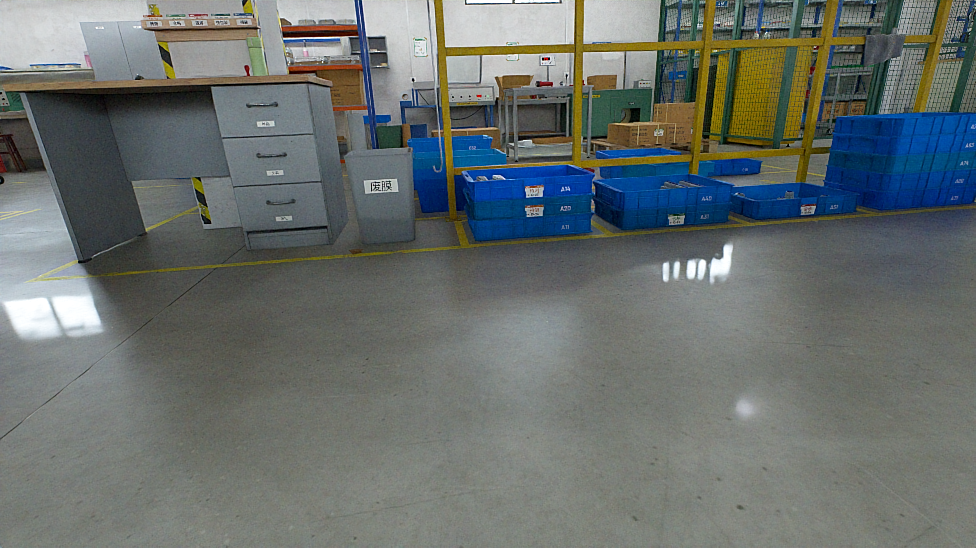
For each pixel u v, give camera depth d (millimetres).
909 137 2406
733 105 6008
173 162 2552
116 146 2483
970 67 5300
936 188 2528
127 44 6256
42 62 6549
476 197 2197
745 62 5670
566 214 2279
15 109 6217
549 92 5080
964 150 2485
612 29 7469
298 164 2163
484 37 7243
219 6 2395
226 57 2472
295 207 2223
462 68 7343
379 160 2151
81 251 2172
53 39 6481
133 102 2434
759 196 2845
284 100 2068
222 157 2579
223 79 1981
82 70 6560
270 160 2140
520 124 7746
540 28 7314
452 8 7051
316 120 2181
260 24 2497
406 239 2310
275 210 2215
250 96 2044
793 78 5357
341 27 4777
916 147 2439
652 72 7775
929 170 2496
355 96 5077
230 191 2690
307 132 2124
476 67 7367
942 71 5631
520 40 7330
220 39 2430
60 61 6575
